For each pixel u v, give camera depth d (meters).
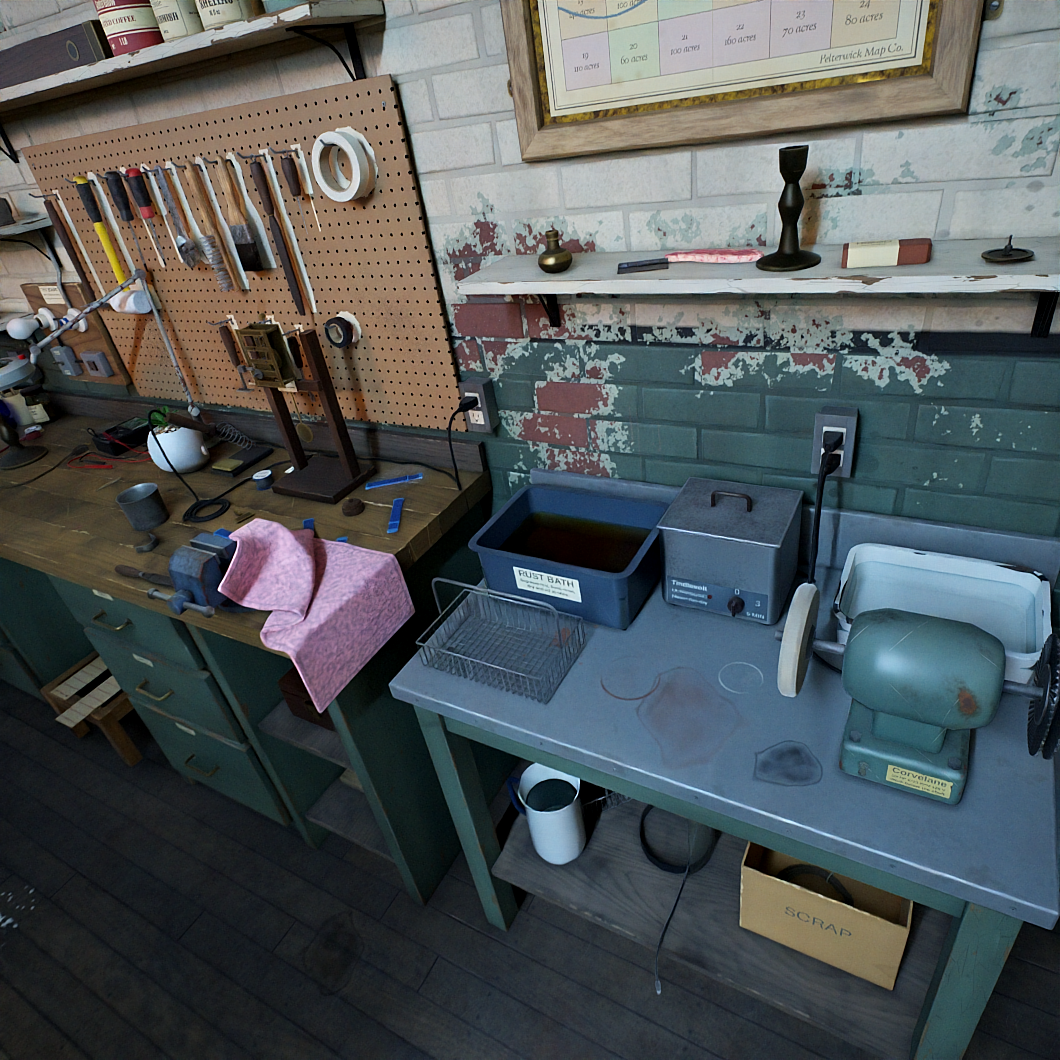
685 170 1.050
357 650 1.293
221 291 1.667
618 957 1.534
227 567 1.232
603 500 1.354
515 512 1.397
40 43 1.403
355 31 1.185
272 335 1.435
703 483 1.252
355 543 1.405
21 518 1.743
